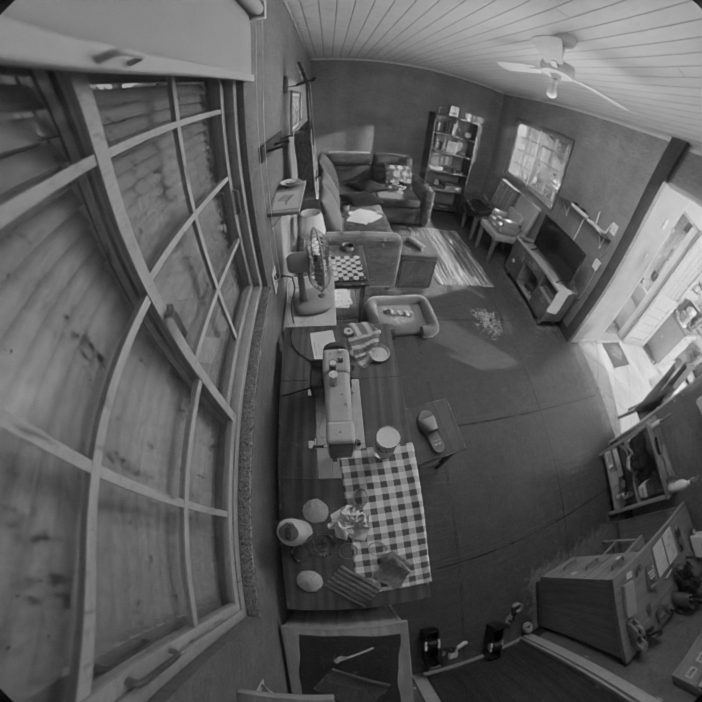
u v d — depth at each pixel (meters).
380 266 2.345
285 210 1.004
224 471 0.610
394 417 1.069
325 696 0.182
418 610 1.049
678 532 0.470
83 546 0.110
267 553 0.695
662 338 2.080
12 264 0.086
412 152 3.191
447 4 0.400
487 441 1.771
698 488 0.538
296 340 1.269
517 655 0.598
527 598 0.970
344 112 2.625
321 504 0.848
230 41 0.234
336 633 0.514
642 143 0.700
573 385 2.068
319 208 2.160
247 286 1.015
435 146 2.905
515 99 1.950
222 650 0.208
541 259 2.330
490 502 1.497
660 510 0.796
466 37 0.705
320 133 2.881
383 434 0.891
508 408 1.930
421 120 2.726
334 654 0.450
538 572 1.091
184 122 0.317
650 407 1.380
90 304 0.231
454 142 2.830
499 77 1.405
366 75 2.114
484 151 3.049
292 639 0.481
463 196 3.536
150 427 0.378
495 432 1.812
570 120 1.317
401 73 2.069
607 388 2.048
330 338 1.283
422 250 2.383
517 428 1.826
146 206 0.348
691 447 0.679
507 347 2.298
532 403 1.956
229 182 0.664
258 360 0.888
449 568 1.232
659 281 1.620
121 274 0.278
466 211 3.245
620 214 1.255
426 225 3.534
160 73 0.129
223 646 0.218
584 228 1.815
